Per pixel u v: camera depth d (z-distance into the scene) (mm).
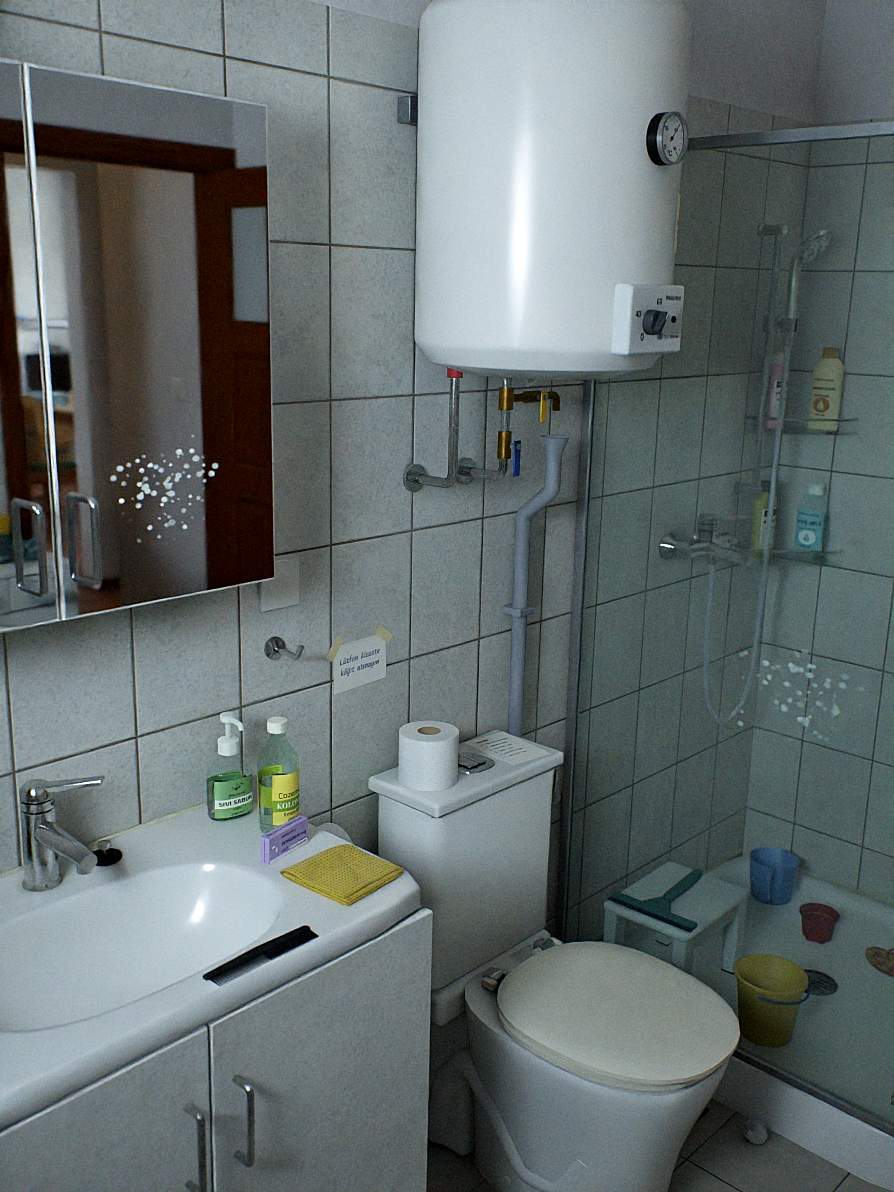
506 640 2495
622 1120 2022
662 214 1852
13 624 1496
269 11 1784
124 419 1554
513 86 1738
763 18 2745
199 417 1638
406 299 2098
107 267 1497
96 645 1773
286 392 1942
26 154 1397
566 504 2557
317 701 2127
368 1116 1726
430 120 1850
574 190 1765
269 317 1692
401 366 2120
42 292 1442
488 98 1757
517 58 1727
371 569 2163
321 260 1943
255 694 2018
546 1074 2072
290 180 1869
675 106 1826
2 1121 1274
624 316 1818
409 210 2063
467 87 1773
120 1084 1381
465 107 1782
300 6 1823
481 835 2257
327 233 1942
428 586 2284
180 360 1599
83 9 1578
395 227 2047
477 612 2407
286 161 1857
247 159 1616
